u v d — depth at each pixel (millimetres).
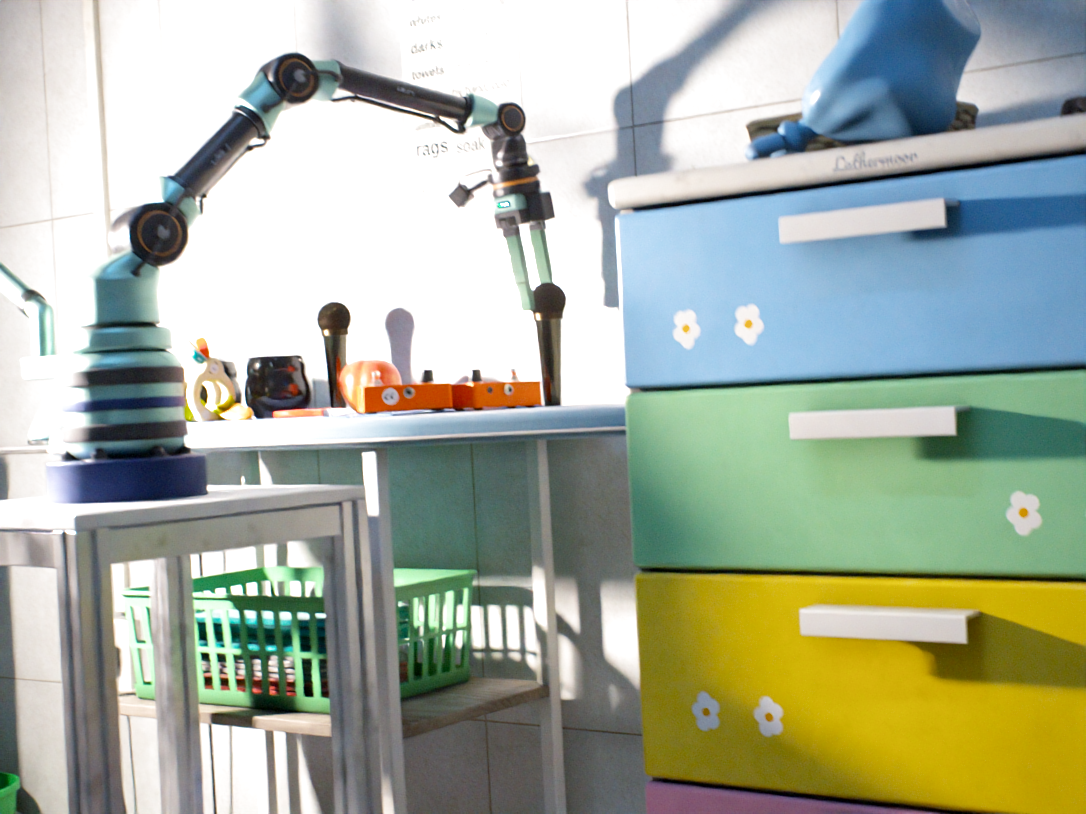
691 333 1677
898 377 1570
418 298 2479
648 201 1710
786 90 2116
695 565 1685
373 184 2523
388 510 2044
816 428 1563
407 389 2088
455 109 2164
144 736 2867
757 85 2140
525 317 2366
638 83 2244
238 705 2242
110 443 1877
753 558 1646
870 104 1575
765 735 1644
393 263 2505
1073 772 1469
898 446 1553
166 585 2157
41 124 2971
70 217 2934
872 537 1571
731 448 1656
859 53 1566
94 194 2873
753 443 1641
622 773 2297
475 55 2400
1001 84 1955
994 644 1506
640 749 2278
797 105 2108
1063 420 1463
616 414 1936
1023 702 1493
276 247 2646
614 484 2288
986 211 1497
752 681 1651
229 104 2695
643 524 1719
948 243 1518
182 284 2774
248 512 1856
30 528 1729
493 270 2396
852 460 1580
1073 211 1452
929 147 1530
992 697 1509
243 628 2220
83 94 2902
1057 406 1466
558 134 2322
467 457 2436
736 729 1663
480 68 2396
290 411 2250
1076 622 1462
